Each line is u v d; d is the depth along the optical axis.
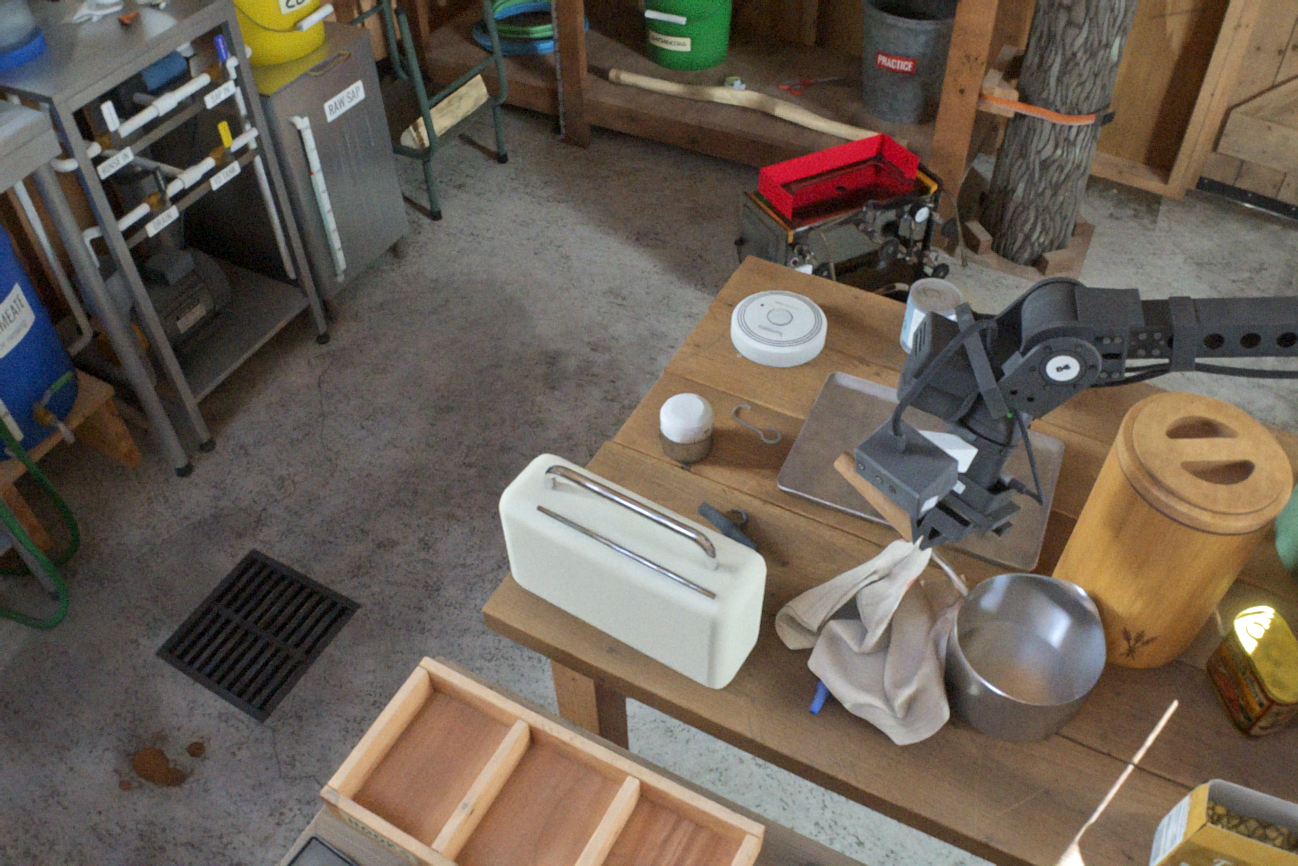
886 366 1.284
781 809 1.645
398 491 2.147
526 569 1.000
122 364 1.936
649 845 0.888
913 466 0.738
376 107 2.379
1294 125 2.619
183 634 1.909
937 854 1.579
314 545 2.051
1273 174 2.742
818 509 1.124
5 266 1.769
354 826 0.896
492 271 2.669
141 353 2.030
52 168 1.632
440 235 2.791
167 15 1.791
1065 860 0.840
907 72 2.624
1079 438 1.188
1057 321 0.717
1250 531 0.809
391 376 2.397
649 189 2.921
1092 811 0.870
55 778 1.690
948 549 1.081
